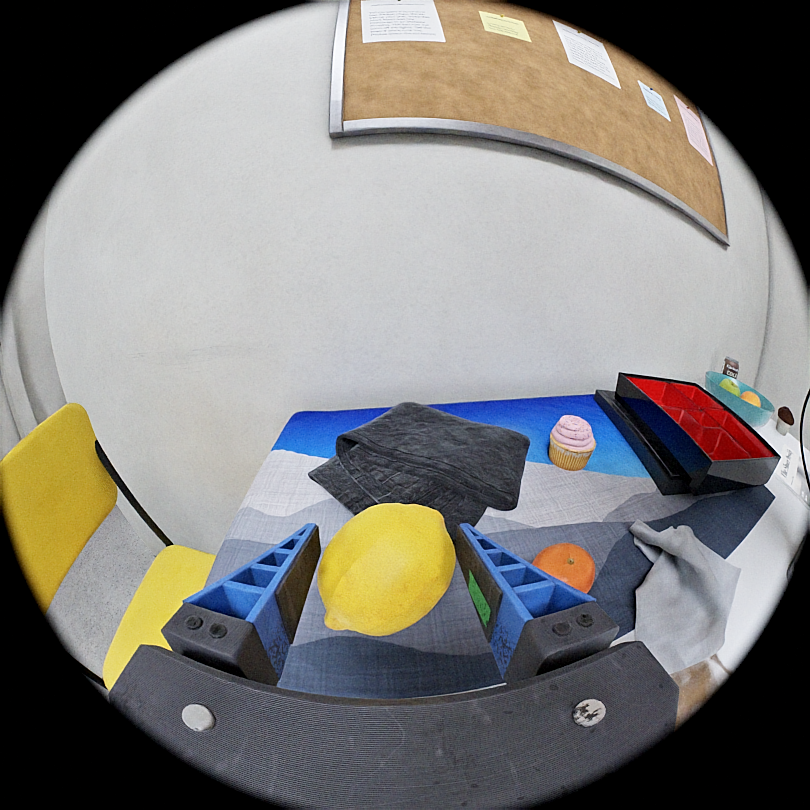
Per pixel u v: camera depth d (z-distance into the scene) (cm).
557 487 28.0
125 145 16.9
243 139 26.4
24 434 42.3
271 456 35.3
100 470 33.7
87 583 50.9
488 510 26.2
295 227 35.8
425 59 20.4
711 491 18.1
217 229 33.7
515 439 32.8
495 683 11.4
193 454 52.8
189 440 51.1
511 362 48.6
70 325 33.1
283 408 49.5
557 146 28.5
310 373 47.0
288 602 6.5
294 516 26.1
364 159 31.6
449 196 35.4
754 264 34.0
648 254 38.8
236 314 41.0
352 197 34.6
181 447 51.8
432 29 15.2
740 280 38.2
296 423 43.3
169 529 65.3
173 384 45.1
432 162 32.5
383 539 9.6
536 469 31.2
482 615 7.2
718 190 24.6
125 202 25.2
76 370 38.8
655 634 10.5
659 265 39.7
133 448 51.0
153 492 57.9
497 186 34.5
